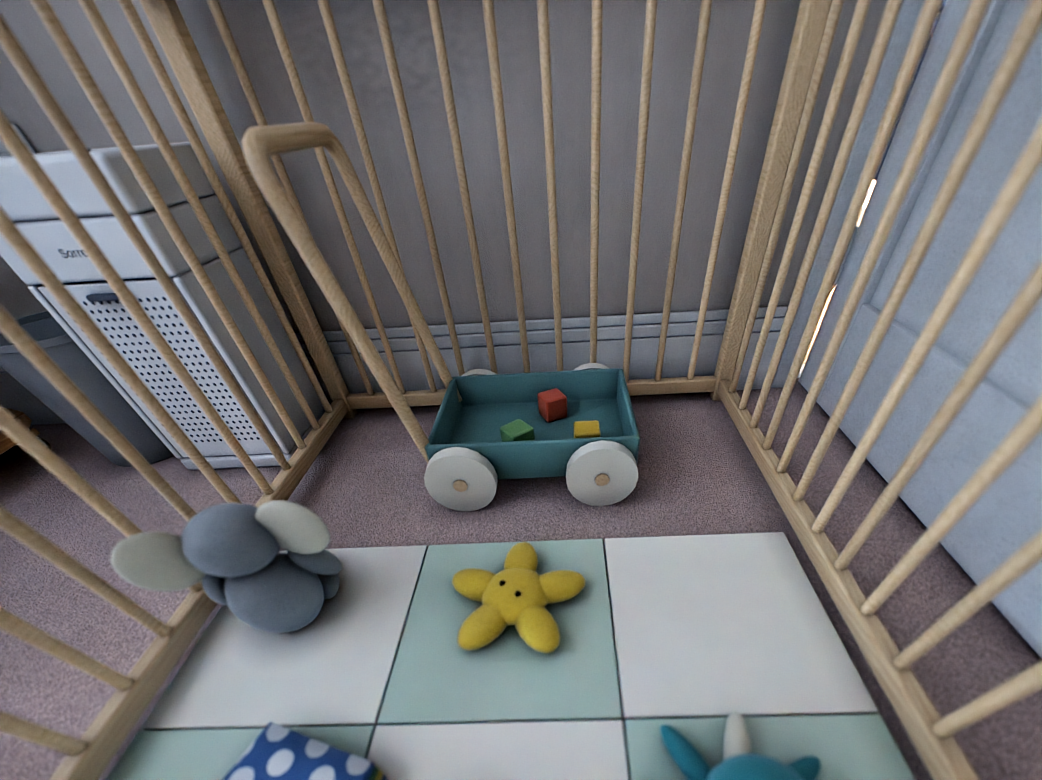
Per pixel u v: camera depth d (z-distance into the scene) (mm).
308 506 742
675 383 895
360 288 812
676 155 674
